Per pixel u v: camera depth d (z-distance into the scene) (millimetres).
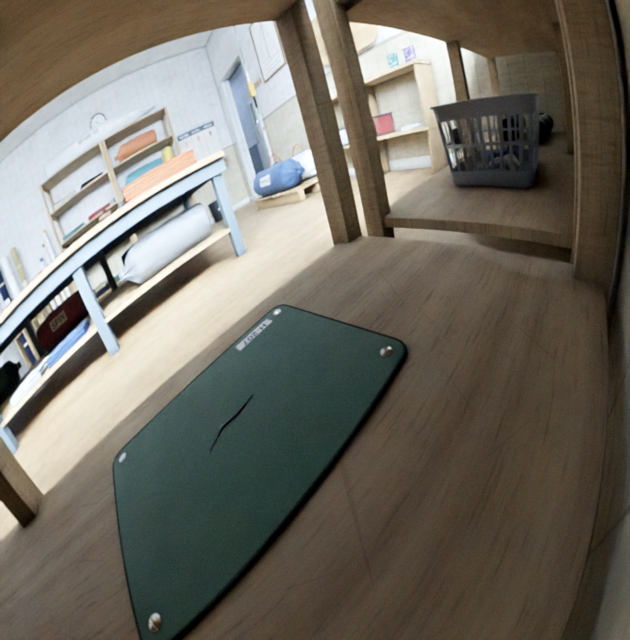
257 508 200
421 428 211
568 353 189
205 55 3970
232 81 6188
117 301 1618
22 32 83
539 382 187
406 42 1743
